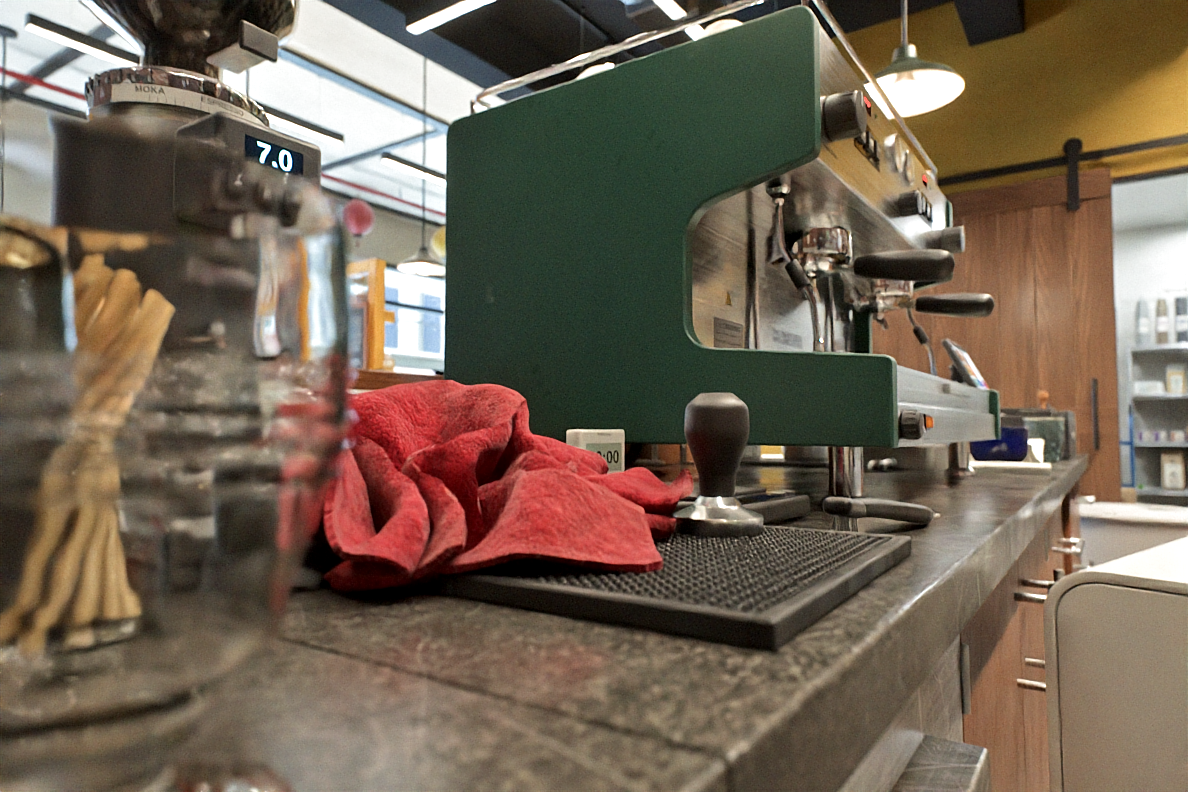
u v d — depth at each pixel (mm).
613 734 186
